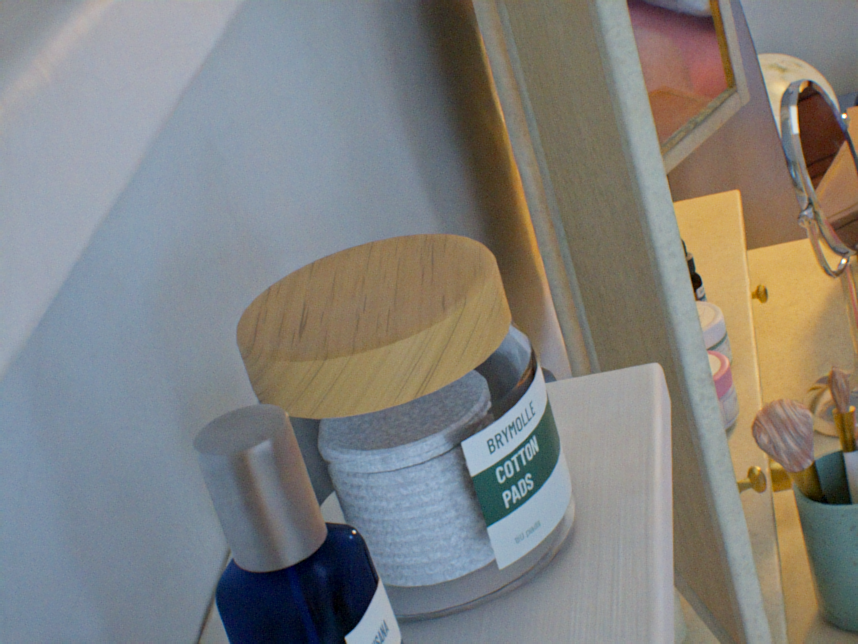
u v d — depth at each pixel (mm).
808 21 2984
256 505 421
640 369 689
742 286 1607
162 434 614
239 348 568
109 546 554
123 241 613
